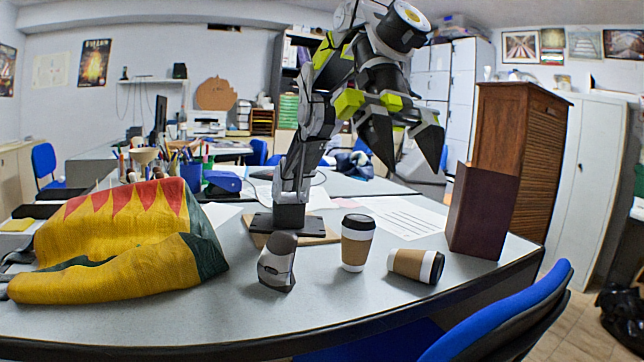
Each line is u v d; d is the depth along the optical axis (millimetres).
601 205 1479
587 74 1556
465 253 659
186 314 375
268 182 1223
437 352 275
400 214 948
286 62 3136
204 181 1097
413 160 2297
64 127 2501
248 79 3371
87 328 279
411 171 2196
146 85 2871
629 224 1390
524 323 264
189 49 2975
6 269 311
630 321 894
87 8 2034
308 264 580
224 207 848
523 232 1261
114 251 407
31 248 384
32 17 1708
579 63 1787
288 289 470
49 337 231
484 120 1381
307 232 690
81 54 2376
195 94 3154
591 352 945
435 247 701
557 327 1246
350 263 552
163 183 579
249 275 514
